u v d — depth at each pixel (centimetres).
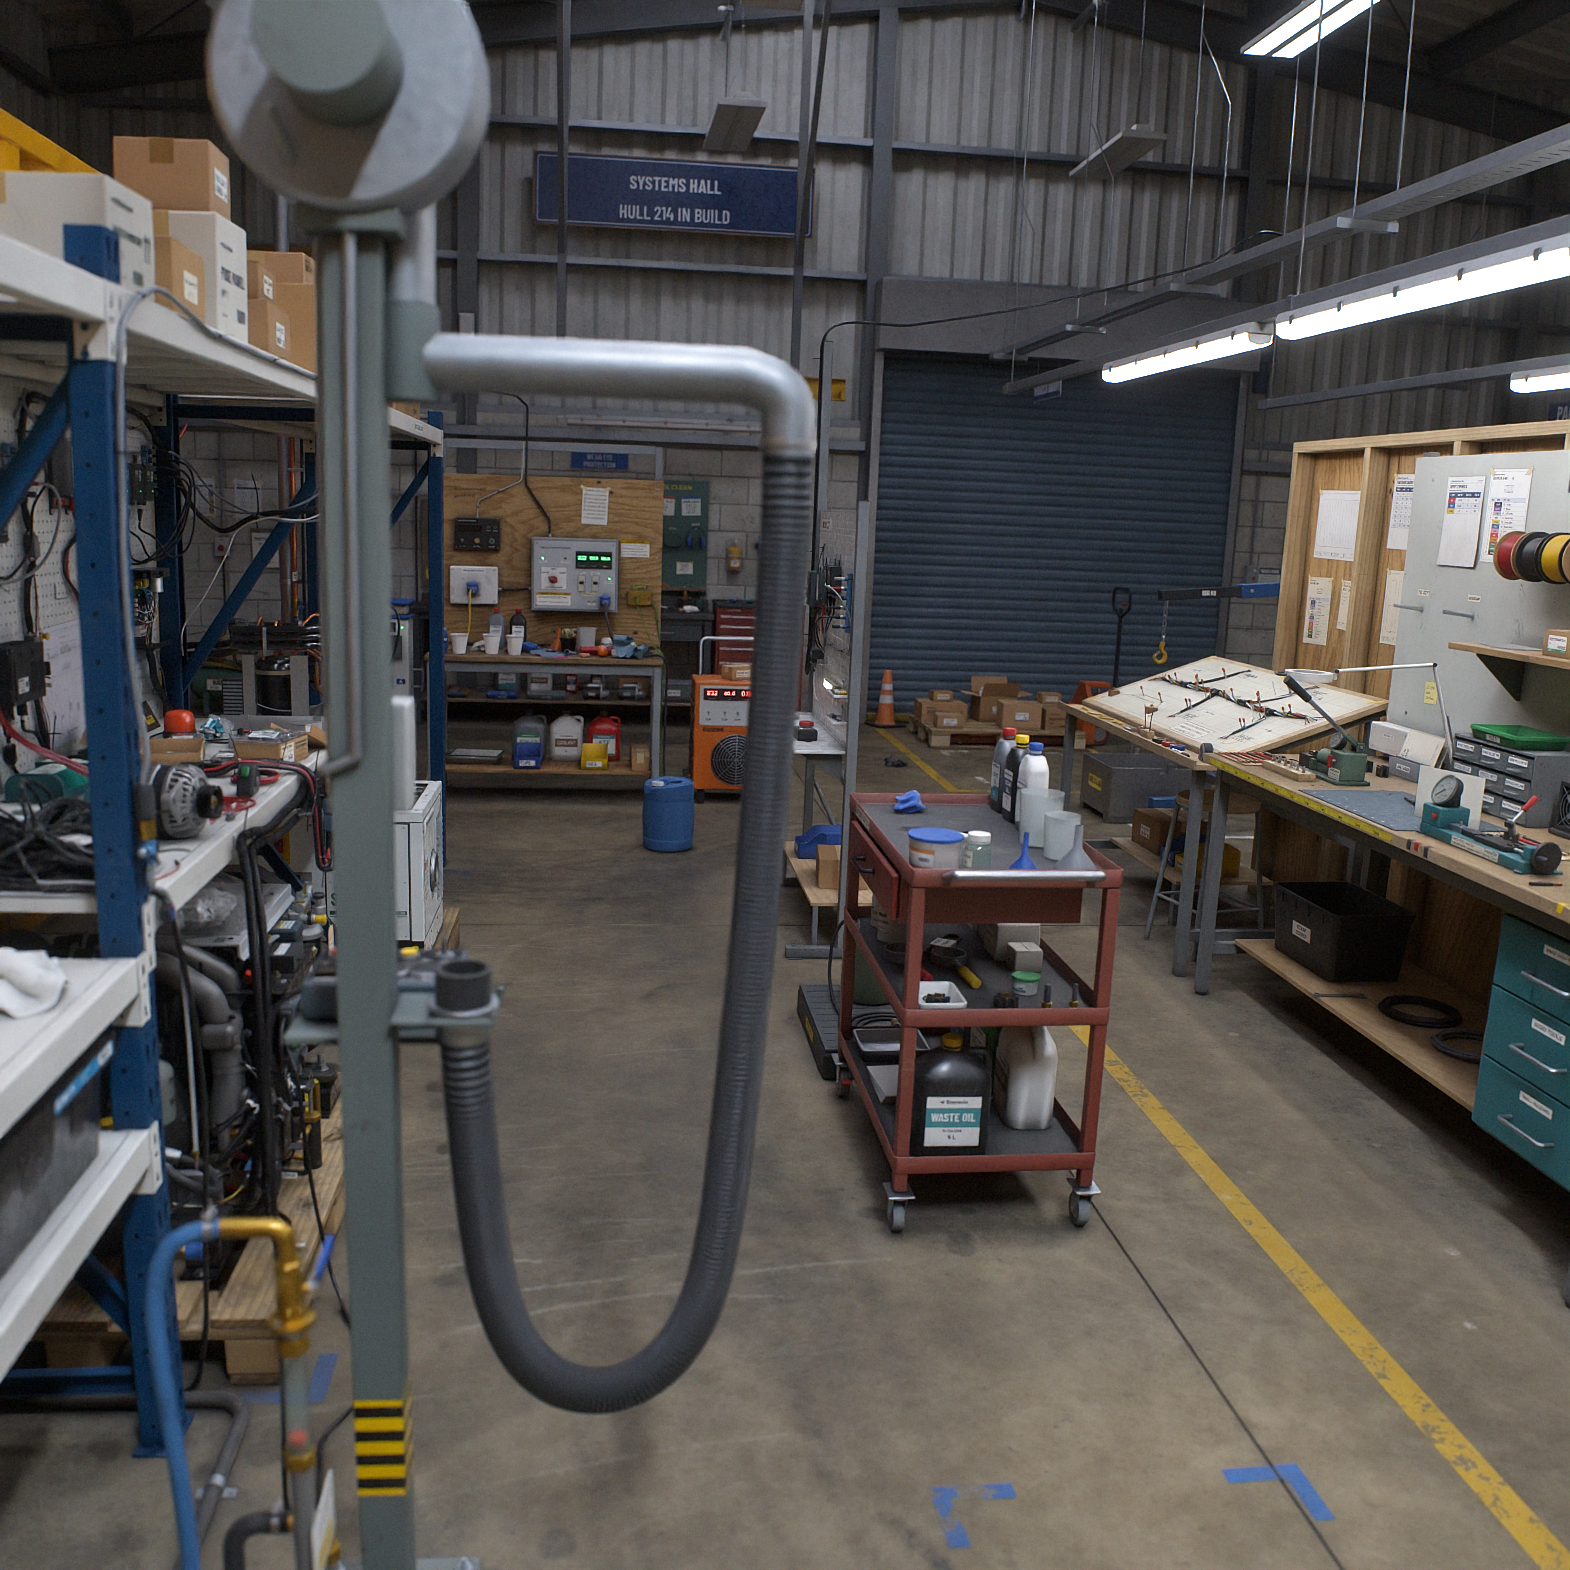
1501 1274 315.7
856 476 1117.2
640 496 805.8
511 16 1025.6
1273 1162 371.2
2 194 208.5
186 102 1007.0
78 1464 235.0
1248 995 506.0
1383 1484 243.0
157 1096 233.2
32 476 207.7
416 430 528.5
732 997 193.3
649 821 685.3
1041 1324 291.9
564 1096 397.8
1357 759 437.7
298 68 141.4
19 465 207.1
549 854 673.8
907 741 1056.4
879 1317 292.7
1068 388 1120.1
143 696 398.3
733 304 1096.6
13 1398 249.8
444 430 1066.0
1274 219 1134.2
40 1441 240.2
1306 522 615.8
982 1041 369.9
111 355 204.6
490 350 171.8
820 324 1107.4
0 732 302.7
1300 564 619.4
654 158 1051.8
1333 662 593.9
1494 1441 255.2
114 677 212.9
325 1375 264.4
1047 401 1119.9
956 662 1149.4
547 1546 222.5
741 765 798.0
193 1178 283.2
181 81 1016.4
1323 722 509.7
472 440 790.9
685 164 1055.3
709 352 175.5
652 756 783.0
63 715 338.1
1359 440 556.8
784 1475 242.1
